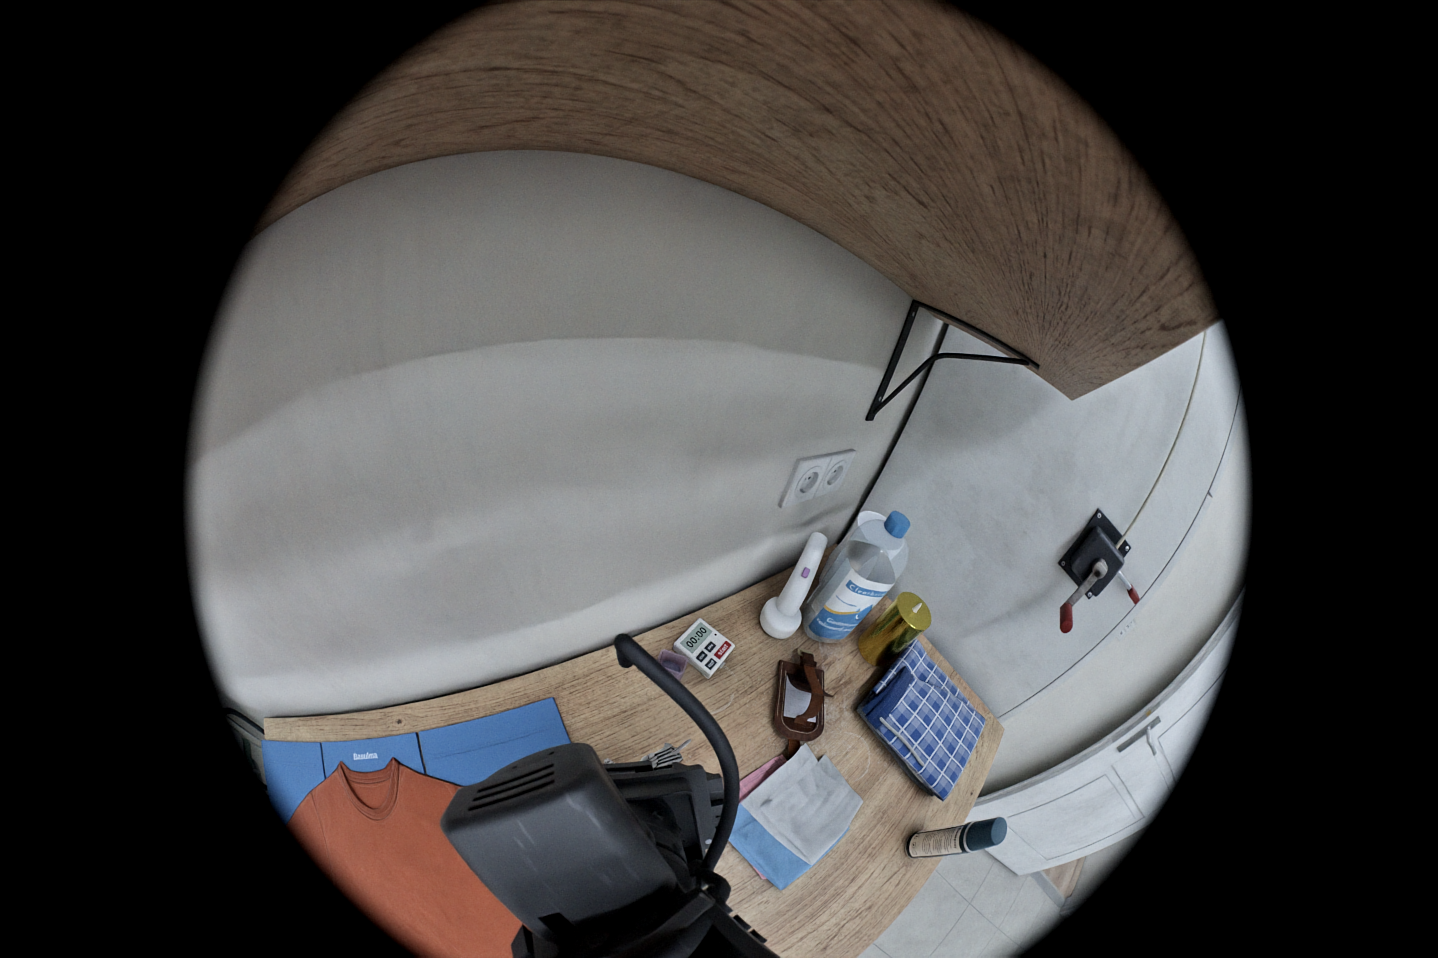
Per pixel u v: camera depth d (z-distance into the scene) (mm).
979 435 427
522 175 94
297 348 52
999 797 556
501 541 236
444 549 203
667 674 105
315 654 124
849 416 433
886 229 138
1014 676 386
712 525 404
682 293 200
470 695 293
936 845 179
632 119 67
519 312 148
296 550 93
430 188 65
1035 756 545
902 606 431
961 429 454
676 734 344
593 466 251
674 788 136
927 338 432
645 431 261
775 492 442
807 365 319
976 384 410
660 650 435
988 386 393
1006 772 641
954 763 291
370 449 125
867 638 483
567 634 372
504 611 283
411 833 104
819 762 330
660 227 160
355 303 73
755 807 271
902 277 250
